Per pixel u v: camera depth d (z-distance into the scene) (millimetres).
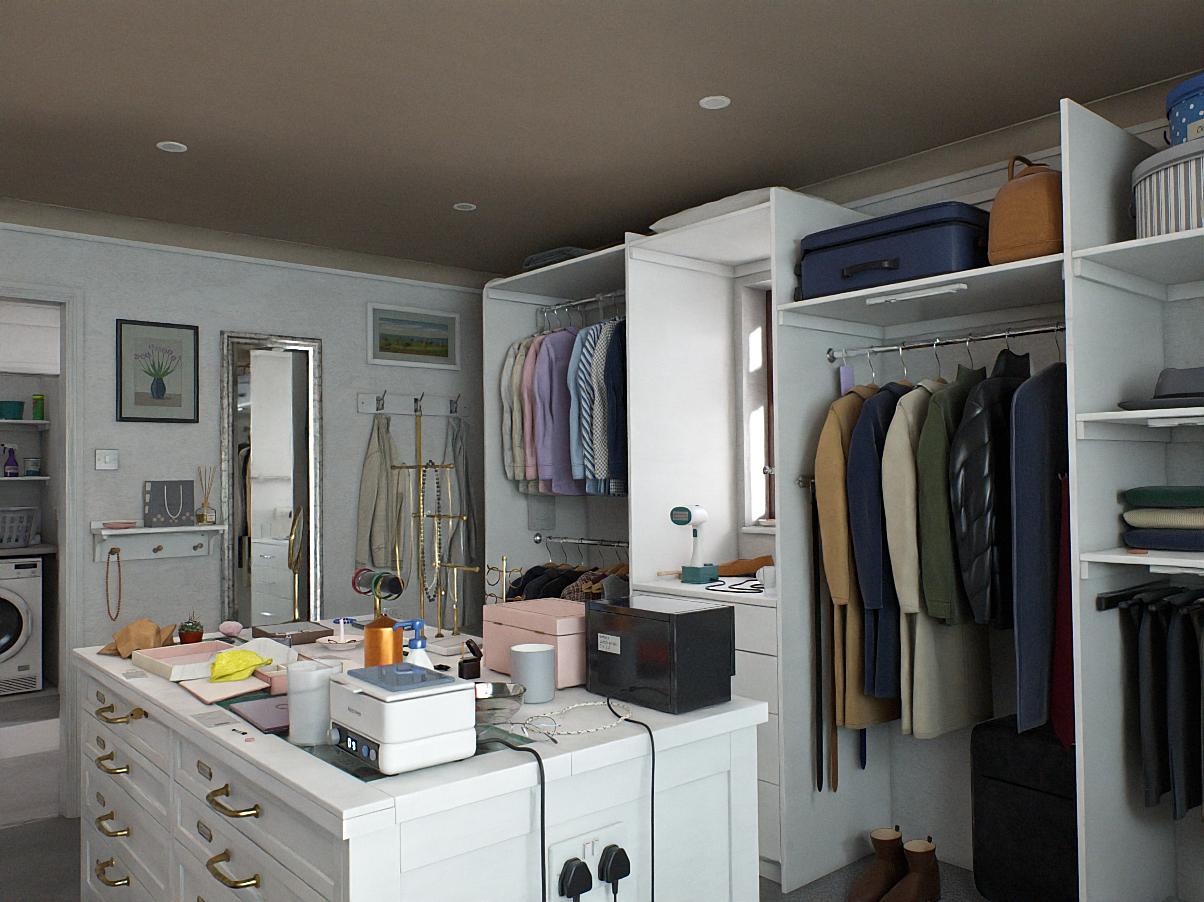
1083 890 2283
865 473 2801
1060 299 2872
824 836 3103
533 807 1352
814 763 3079
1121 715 2438
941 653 2834
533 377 4048
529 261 4318
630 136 2999
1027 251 2434
